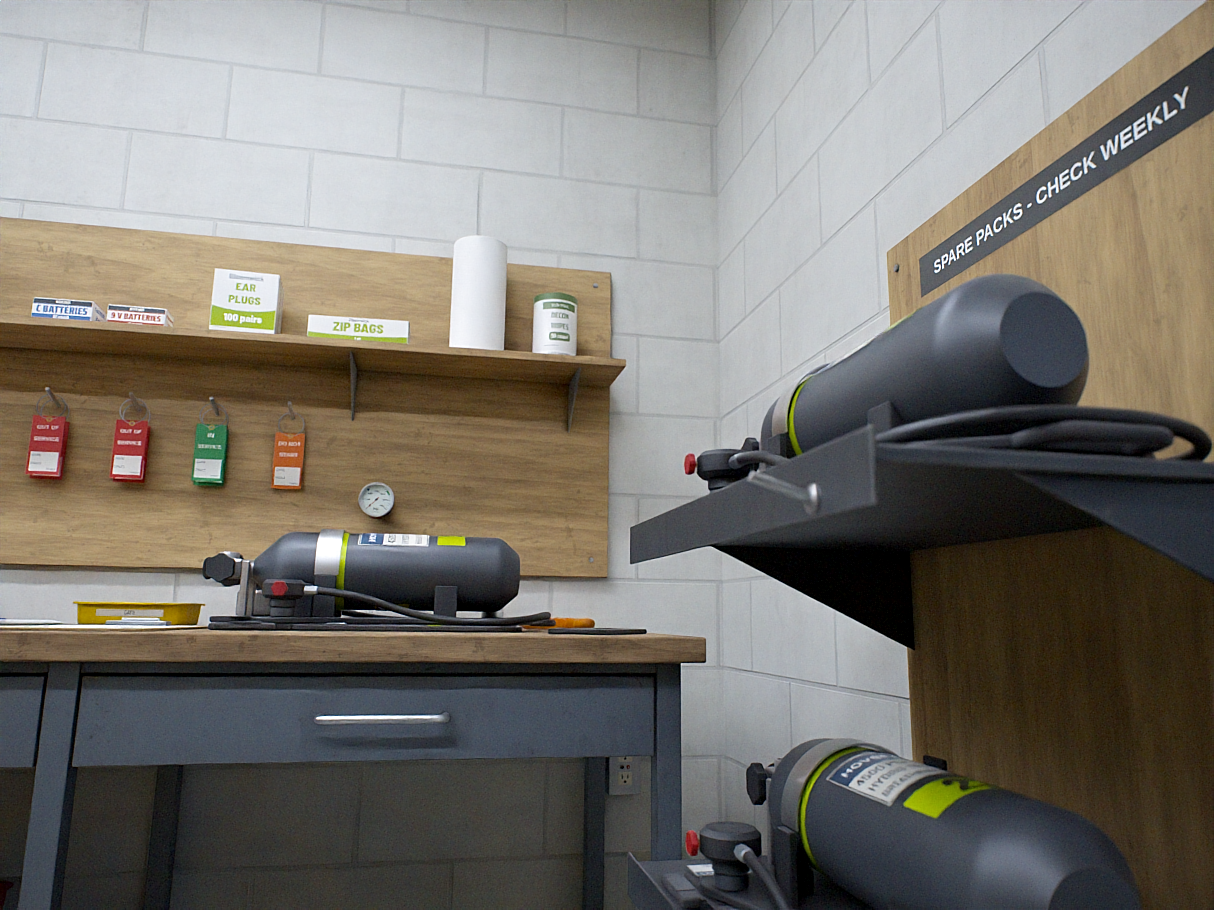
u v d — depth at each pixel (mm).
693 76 2346
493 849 1891
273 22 2136
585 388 2103
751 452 931
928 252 1242
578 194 2215
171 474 1880
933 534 1001
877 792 785
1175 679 799
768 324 1894
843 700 1472
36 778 1176
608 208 2224
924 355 707
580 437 2078
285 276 2008
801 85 1781
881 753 882
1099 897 596
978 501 721
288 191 2066
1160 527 592
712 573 2103
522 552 2001
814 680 1584
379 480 1966
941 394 698
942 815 690
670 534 990
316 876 1813
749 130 2076
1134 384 863
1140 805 831
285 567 1506
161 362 1919
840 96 1599
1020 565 1016
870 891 763
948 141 1246
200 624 1856
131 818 1765
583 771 1959
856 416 826
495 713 1312
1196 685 777
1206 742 764
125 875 1745
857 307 1493
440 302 2070
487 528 1995
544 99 2245
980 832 641
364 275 2045
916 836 699
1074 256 954
